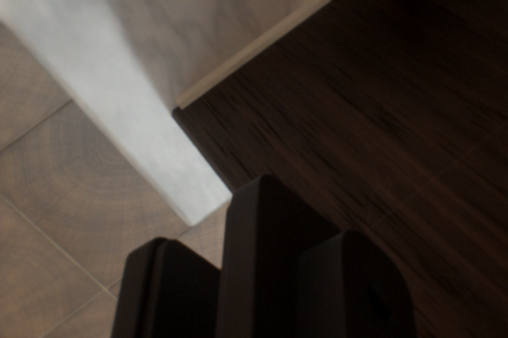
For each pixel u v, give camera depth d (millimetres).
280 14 257
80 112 1162
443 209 181
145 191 1273
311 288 102
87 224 1261
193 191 278
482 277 164
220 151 233
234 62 256
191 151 269
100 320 1366
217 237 1378
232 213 110
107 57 241
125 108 252
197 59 253
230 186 221
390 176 195
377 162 200
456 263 169
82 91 243
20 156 1158
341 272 100
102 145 1203
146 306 113
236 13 251
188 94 255
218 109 247
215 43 253
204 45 252
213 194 282
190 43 249
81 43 236
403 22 233
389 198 190
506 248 166
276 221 109
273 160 219
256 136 229
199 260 124
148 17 240
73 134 1175
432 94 207
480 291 162
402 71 219
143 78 249
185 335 113
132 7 236
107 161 1219
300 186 207
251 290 97
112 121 252
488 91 199
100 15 234
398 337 103
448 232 176
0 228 1203
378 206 190
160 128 260
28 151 1160
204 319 118
